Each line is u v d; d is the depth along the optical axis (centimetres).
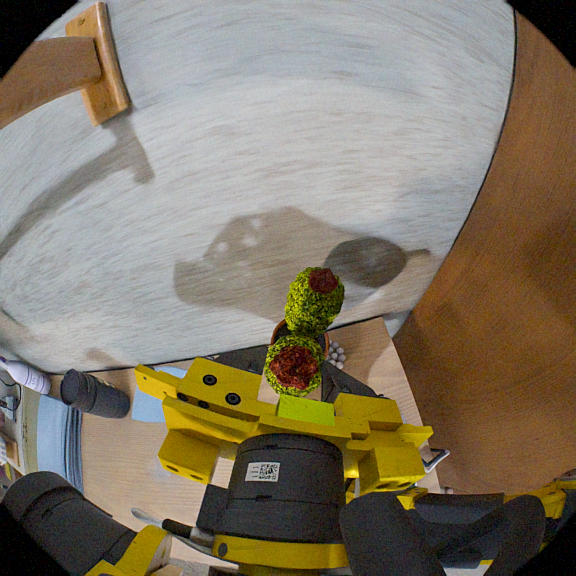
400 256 32.4
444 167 20.0
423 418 49.8
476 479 25.0
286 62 10.6
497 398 24.2
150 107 10.8
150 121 11.7
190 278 26.8
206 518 5.6
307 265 29.8
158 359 44.6
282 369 17.7
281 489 6.5
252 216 21.8
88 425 35.6
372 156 18.4
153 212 18.3
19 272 15.6
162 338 37.4
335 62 10.9
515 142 13.6
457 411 35.2
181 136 13.6
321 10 6.9
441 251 33.7
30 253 14.9
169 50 7.6
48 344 30.4
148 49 6.9
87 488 25.1
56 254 17.0
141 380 11.5
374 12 6.7
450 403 37.9
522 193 15.8
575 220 9.1
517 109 10.6
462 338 33.6
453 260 33.1
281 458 7.9
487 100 12.1
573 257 10.5
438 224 27.9
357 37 8.9
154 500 27.4
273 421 9.2
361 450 9.6
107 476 28.7
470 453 29.1
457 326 34.8
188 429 9.8
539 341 16.6
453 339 36.4
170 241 21.6
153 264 23.4
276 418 9.4
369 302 42.5
